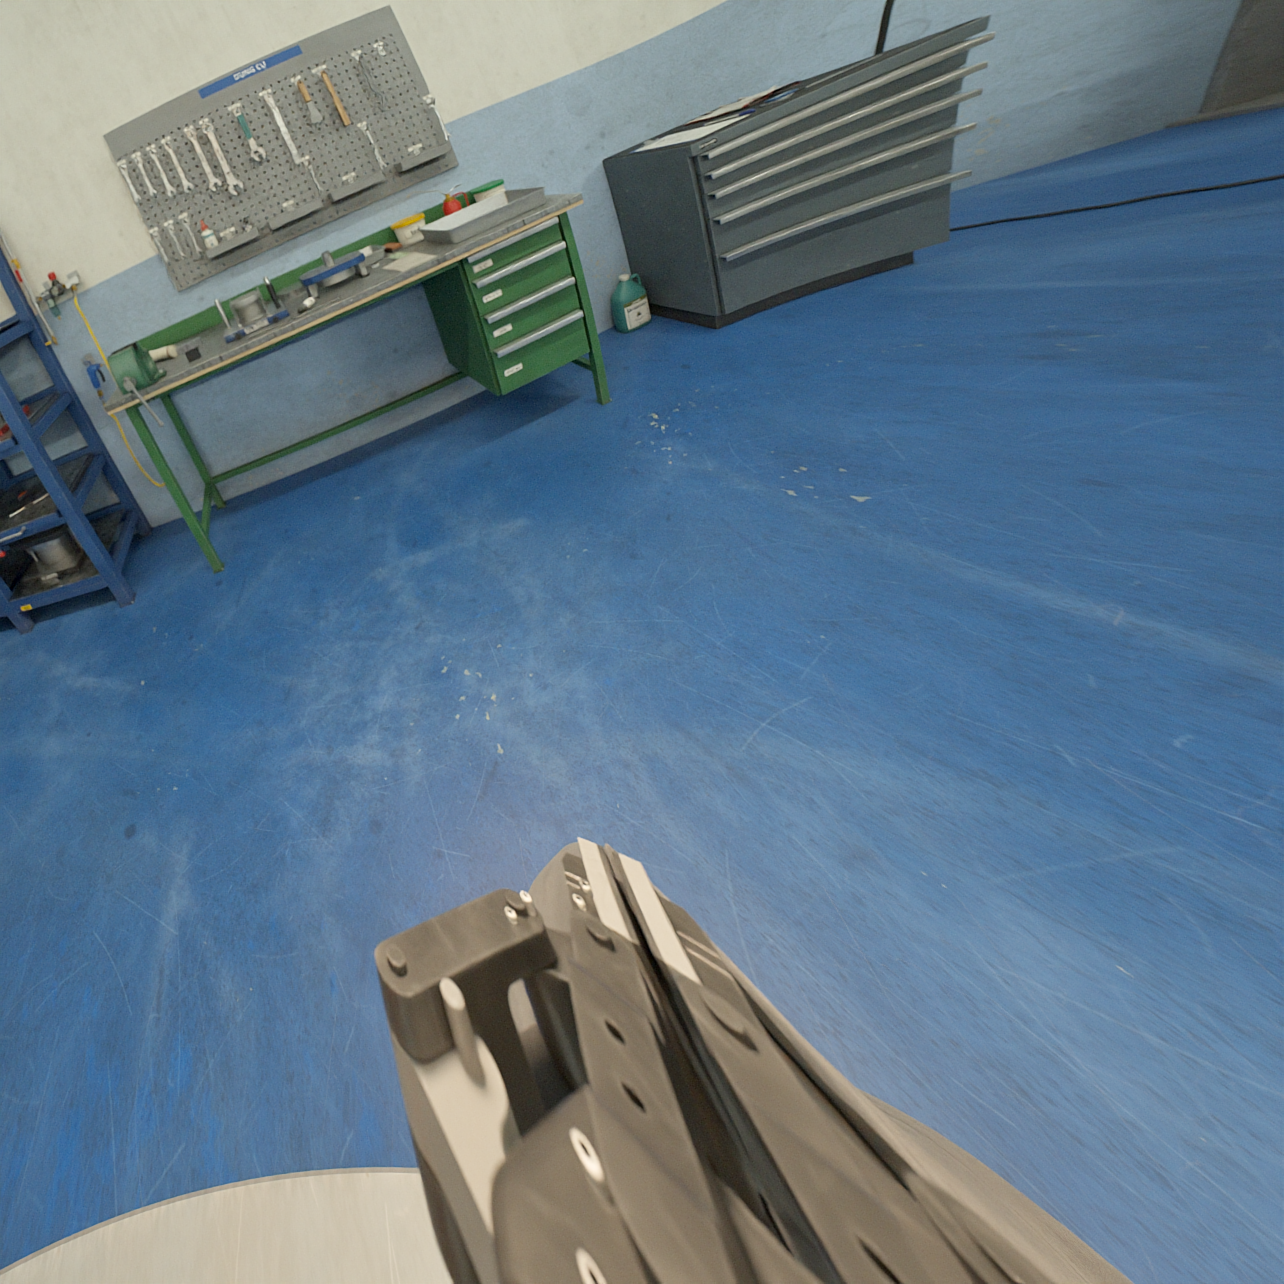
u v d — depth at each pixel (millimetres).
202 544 2014
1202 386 1102
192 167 2171
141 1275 245
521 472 1699
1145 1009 615
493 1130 100
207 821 1027
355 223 2210
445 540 1598
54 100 2144
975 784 710
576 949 118
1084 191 1749
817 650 831
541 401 2025
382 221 2200
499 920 123
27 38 2074
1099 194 1713
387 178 2130
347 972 719
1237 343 1169
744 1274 87
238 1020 732
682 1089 103
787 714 777
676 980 119
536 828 763
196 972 791
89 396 2492
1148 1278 551
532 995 120
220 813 1035
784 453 1172
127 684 1616
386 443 2377
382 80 2022
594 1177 92
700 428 1380
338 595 1608
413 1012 108
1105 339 1232
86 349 2431
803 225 1576
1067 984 622
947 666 795
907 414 1165
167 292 2339
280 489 2448
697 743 776
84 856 1048
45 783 1304
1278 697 762
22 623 2159
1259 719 748
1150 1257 555
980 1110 585
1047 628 820
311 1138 651
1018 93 1911
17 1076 814
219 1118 689
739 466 1195
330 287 1971
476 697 1033
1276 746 732
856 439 1142
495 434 1995
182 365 1874
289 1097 673
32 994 874
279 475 2541
